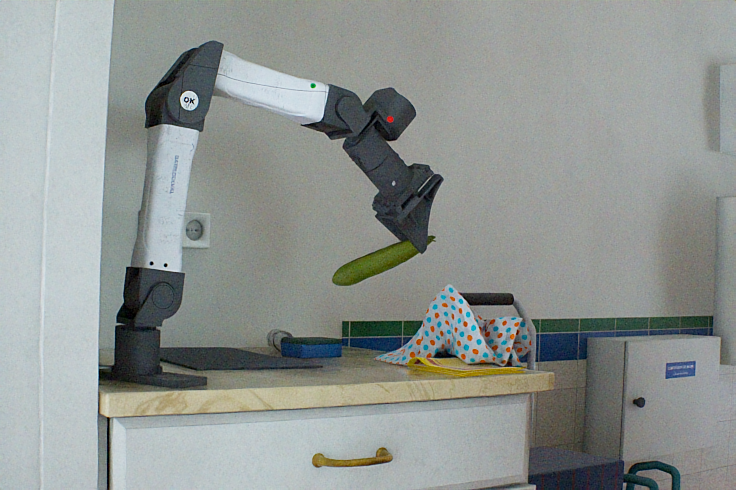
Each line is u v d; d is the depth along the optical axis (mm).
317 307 2192
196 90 1436
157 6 1978
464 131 2428
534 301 2558
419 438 1582
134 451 1312
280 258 2141
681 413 2692
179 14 2006
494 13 2486
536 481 2055
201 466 1368
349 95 1575
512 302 2384
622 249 2751
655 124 2838
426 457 1590
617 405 2576
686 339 2701
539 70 2573
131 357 1405
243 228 2091
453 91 2409
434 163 2375
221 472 1385
